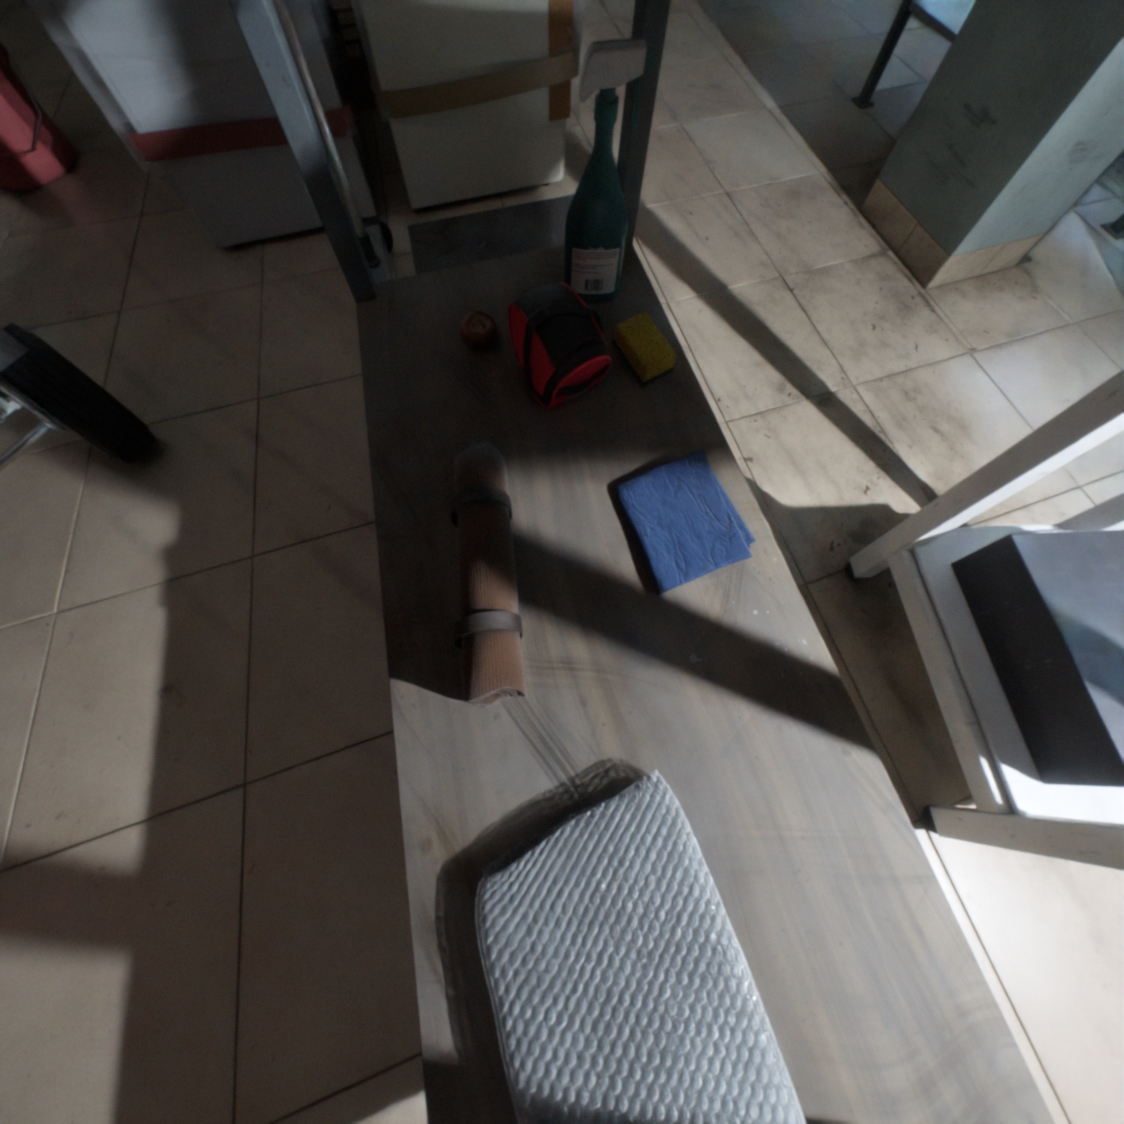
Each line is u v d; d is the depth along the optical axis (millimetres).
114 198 1285
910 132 1140
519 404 616
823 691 468
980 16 957
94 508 881
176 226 1239
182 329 1080
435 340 663
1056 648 553
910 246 1200
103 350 1049
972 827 606
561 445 590
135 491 898
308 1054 570
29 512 874
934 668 662
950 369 1072
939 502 644
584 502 555
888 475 945
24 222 1234
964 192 1053
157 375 1021
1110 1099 567
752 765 438
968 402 1031
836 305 1156
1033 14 877
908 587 705
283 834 666
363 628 793
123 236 1217
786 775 435
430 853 404
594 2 1891
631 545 533
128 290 1132
